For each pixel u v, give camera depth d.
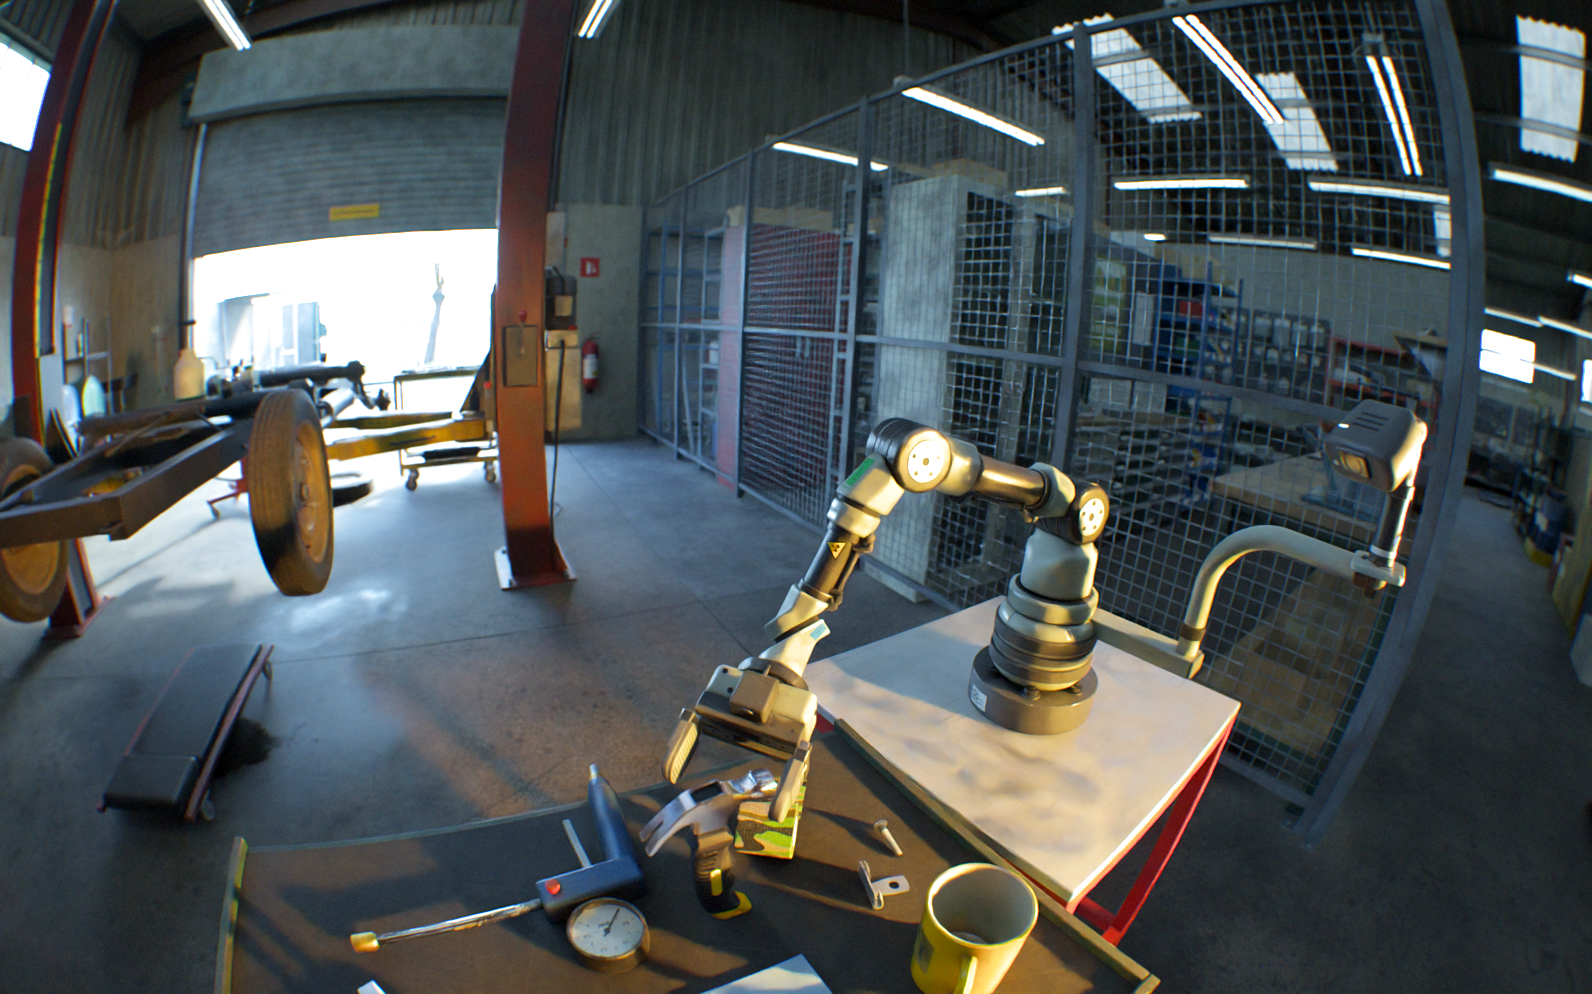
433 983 0.295
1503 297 6.515
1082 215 1.744
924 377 2.596
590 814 0.517
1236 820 1.336
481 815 1.314
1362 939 0.788
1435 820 1.054
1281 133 6.907
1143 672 0.845
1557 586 2.367
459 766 1.476
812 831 0.527
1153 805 0.563
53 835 0.470
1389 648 1.038
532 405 2.589
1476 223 0.708
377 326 9.836
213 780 1.066
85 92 0.822
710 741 1.762
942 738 0.705
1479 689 1.645
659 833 0.366
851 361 2.937
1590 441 2.512
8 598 0.553
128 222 2.714
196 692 1.240
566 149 5.118
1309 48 4.582
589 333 5.801
